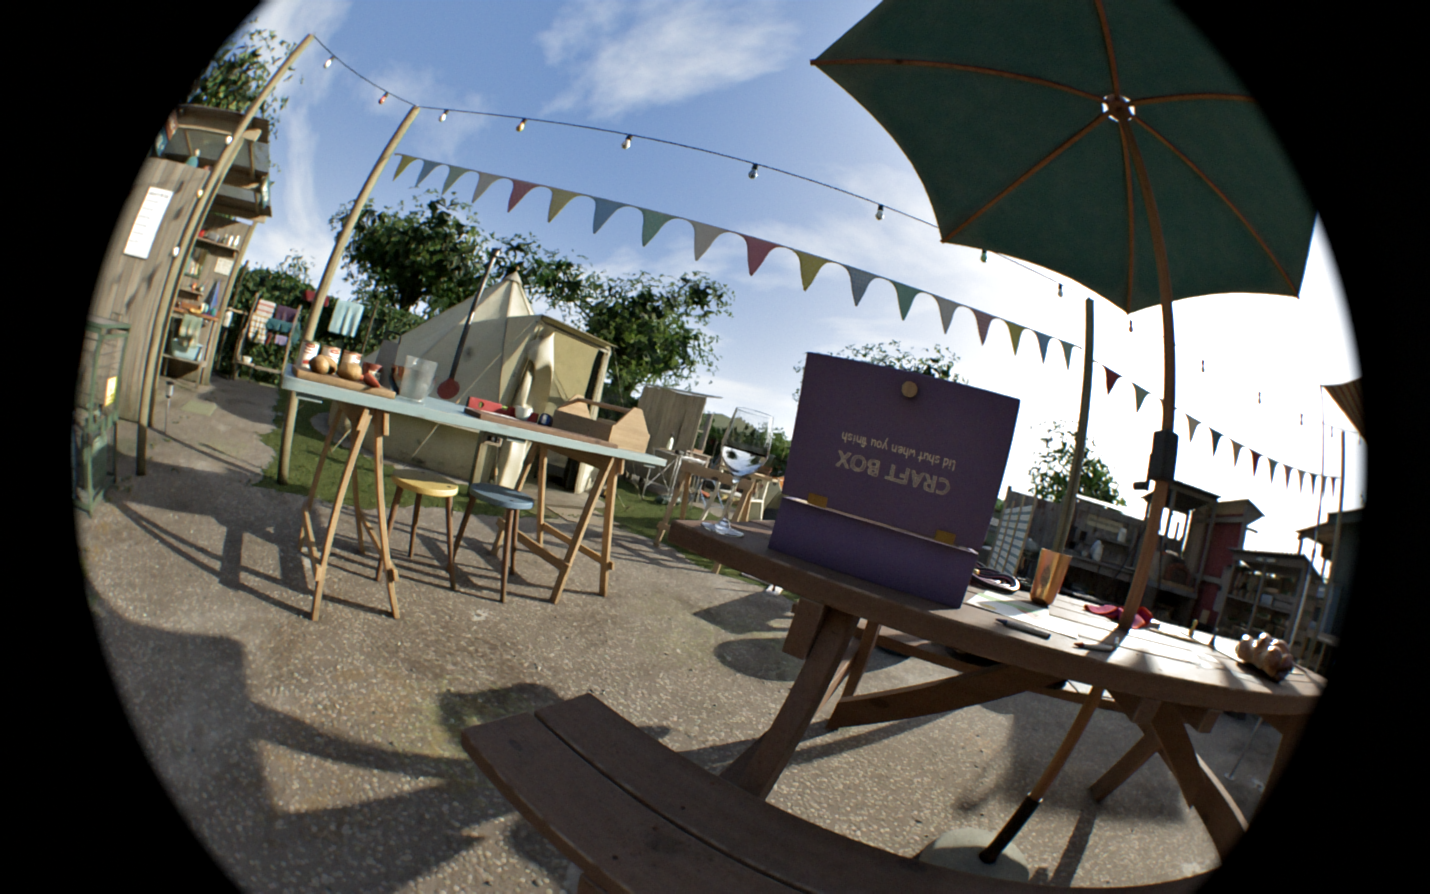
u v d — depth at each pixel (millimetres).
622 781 421
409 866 349
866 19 593
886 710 781
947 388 526
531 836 575
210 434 1477
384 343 1305
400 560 1569
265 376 4110
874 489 595
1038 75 599
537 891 436
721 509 7049
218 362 3100
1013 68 617
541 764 402
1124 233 935
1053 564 677
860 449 598
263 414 2603
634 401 12257
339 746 521
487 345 4182
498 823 573
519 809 333
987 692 679
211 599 558
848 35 668
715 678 1577
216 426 1654
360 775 487
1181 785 308
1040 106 709
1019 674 651
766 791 505
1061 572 667
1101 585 4301
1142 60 277
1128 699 335
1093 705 541
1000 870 506
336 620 937
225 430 1708
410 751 647
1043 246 1228
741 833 370
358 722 628
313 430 2962
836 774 1056
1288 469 896
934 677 1954
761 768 493
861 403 589
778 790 950
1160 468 540
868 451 593
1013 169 1008
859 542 617
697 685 1486
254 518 1112
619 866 280
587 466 4796
